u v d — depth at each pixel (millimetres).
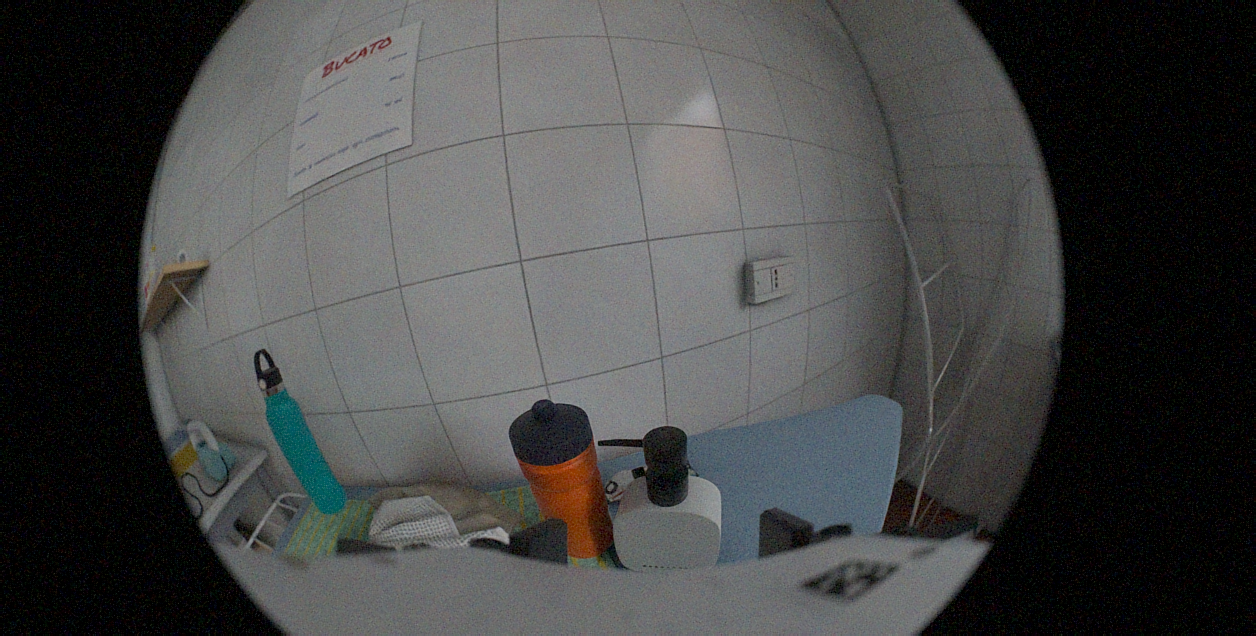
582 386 467
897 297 720
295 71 223
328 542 168
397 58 305
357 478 387
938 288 571
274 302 308
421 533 233
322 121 286
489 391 433
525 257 420
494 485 370
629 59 406
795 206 524
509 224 408
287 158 275
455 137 367
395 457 405
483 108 370
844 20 508
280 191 283
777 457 329
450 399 420
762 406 575
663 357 493
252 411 290
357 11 236
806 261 550
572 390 464
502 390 438
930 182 511
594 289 450
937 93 296
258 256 282
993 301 280
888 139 632
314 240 325
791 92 492
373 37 277
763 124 482
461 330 412
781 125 494
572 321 449
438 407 417
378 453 396
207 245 196
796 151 511
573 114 403
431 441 420
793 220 527
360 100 303
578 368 461
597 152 421
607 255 447
